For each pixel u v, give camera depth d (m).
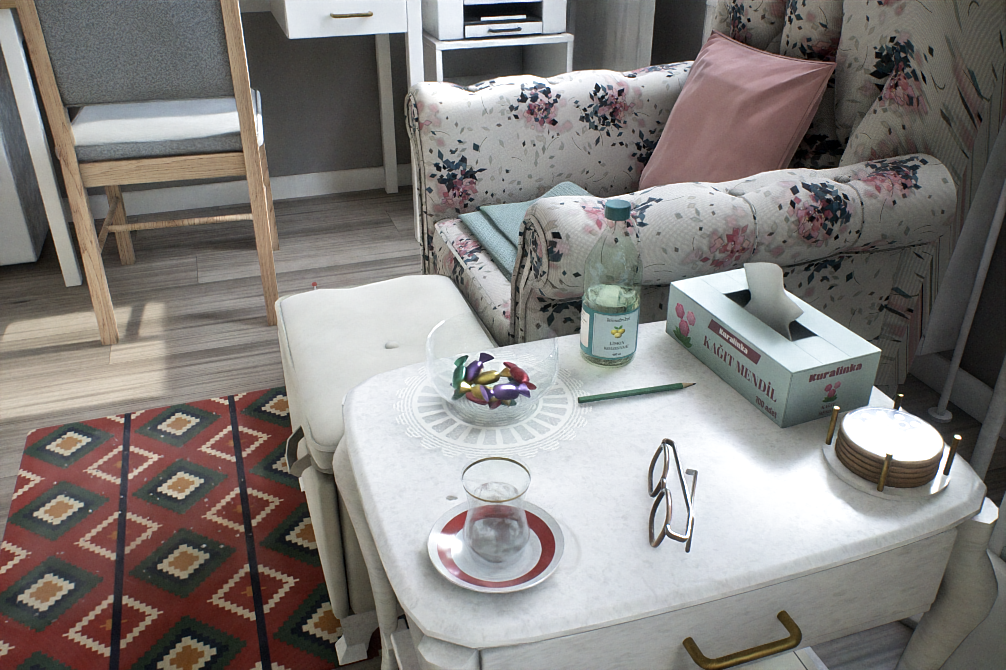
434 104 1.614
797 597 0.777
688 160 1.519
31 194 2.526
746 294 1.067
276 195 2.958
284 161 2.928
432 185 1.648
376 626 1.266
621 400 0.943
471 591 0.699
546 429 0.893
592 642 0.714
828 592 0.789
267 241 2.086
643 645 0.738
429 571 0.718
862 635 1.315
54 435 1.756
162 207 2.855
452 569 0.705
